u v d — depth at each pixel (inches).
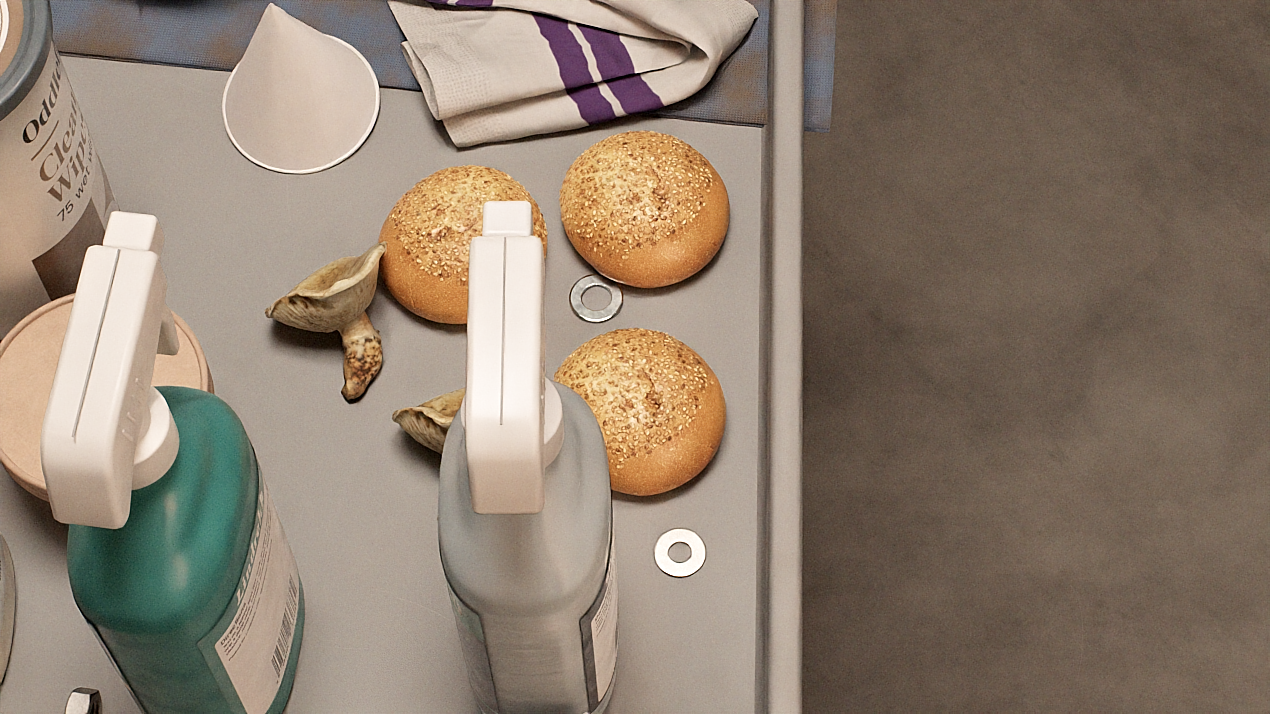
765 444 41.82
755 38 45.61
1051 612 74.72
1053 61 83.74
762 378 42.46
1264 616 74.54
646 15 44.42
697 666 40.18
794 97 43.27
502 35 44.82
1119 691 73.54
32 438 39.57
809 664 74.10
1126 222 80.84
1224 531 75.82
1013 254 80.36
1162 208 81.05
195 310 43.33
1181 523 75.97
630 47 44.95
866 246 80.59
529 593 34.08
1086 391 78.07
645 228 42.46
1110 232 80.68
